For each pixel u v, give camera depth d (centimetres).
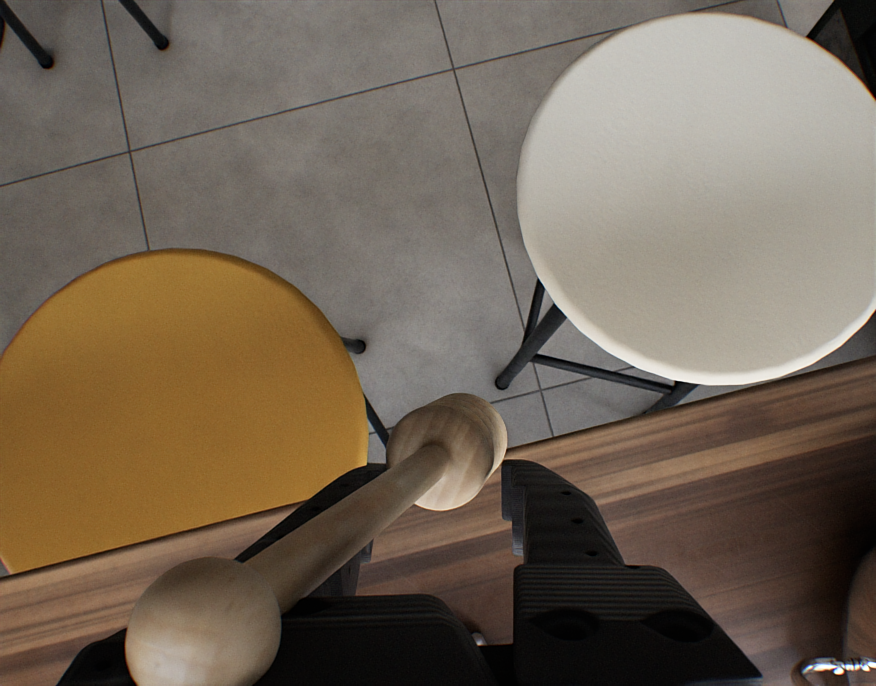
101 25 132.1
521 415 121.5
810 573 25.8
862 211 57.1
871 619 21.9
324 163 127.7
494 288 124.2
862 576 23.1
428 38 130.2
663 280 56.9
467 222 125.8
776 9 129.5
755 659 25.4
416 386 122.5
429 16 130.8
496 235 125.4
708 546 26.0
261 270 57.7
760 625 25.6
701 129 58.5
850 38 109.7
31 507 55.7
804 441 26.3
